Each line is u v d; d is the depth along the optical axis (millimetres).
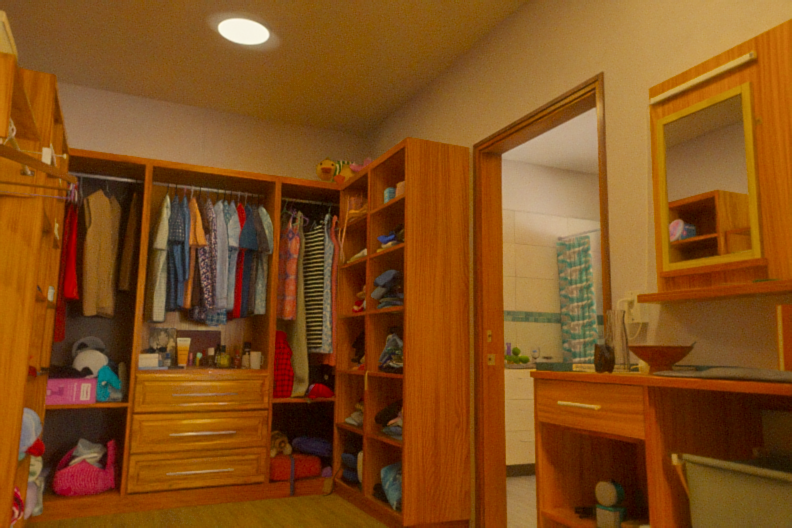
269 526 3330
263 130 4785
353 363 4270
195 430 3777
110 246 3959
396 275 3533
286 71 4000
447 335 3374
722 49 2116
